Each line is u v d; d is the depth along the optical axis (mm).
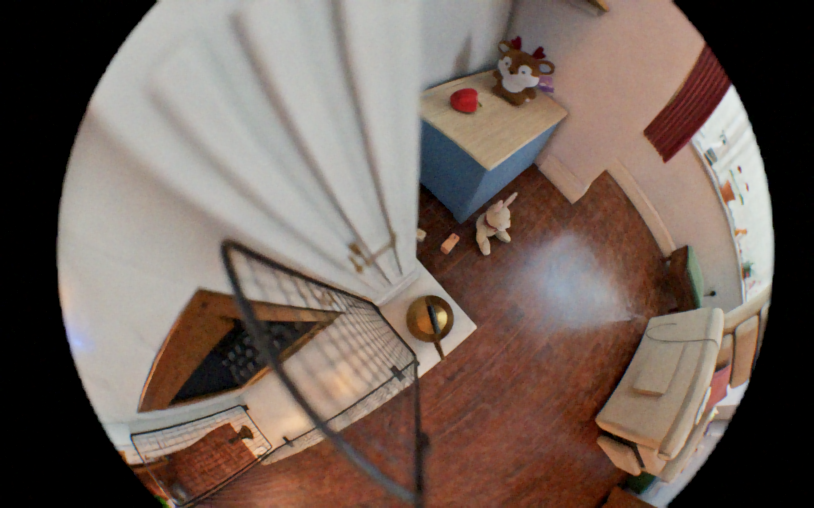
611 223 923
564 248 876
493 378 719
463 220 876
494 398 693
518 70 486
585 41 330
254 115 68
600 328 756
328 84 83
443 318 632
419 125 640
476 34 506
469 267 851
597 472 450
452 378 724
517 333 771
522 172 996
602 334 746
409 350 695
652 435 196
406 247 423
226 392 462
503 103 613
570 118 657
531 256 864
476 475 569
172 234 105
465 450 620
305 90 73
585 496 374
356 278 358
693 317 347
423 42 457
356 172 159
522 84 532
